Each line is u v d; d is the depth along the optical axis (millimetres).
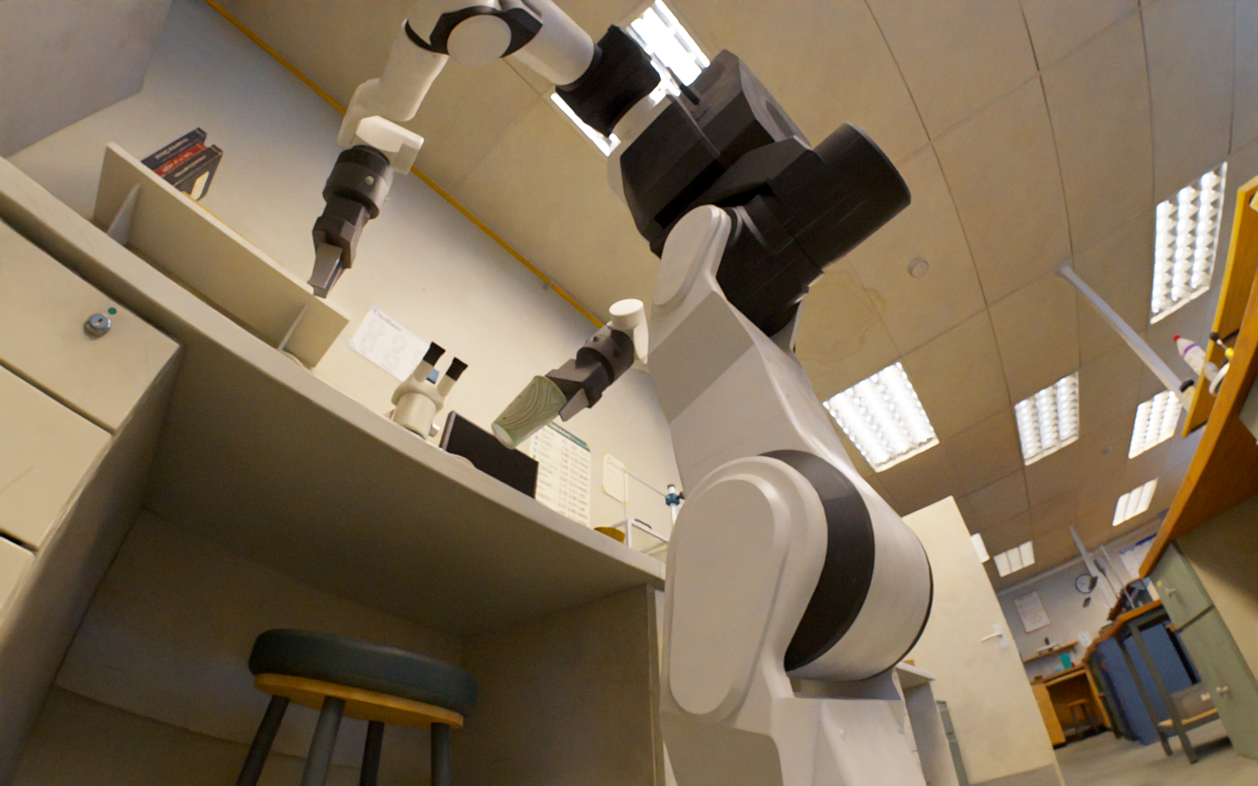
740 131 575
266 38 1459
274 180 1274
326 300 1004
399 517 643
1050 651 5312
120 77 851
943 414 3162
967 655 2468
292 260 1218
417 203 1801
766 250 479
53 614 328
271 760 643
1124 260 2208
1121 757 2264
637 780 602
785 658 238
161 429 504
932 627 2714
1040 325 2577
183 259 886
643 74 688
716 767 214
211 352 417
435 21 476
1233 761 1087
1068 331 2612
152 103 998
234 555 764
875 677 310
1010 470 3792
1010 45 1509
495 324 1834
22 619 236
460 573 781
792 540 244
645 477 2132
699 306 447
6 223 285
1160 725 1756
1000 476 3853
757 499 265
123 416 319
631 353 886
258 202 1195
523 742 775
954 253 2235
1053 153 1814
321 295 605
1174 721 1503
